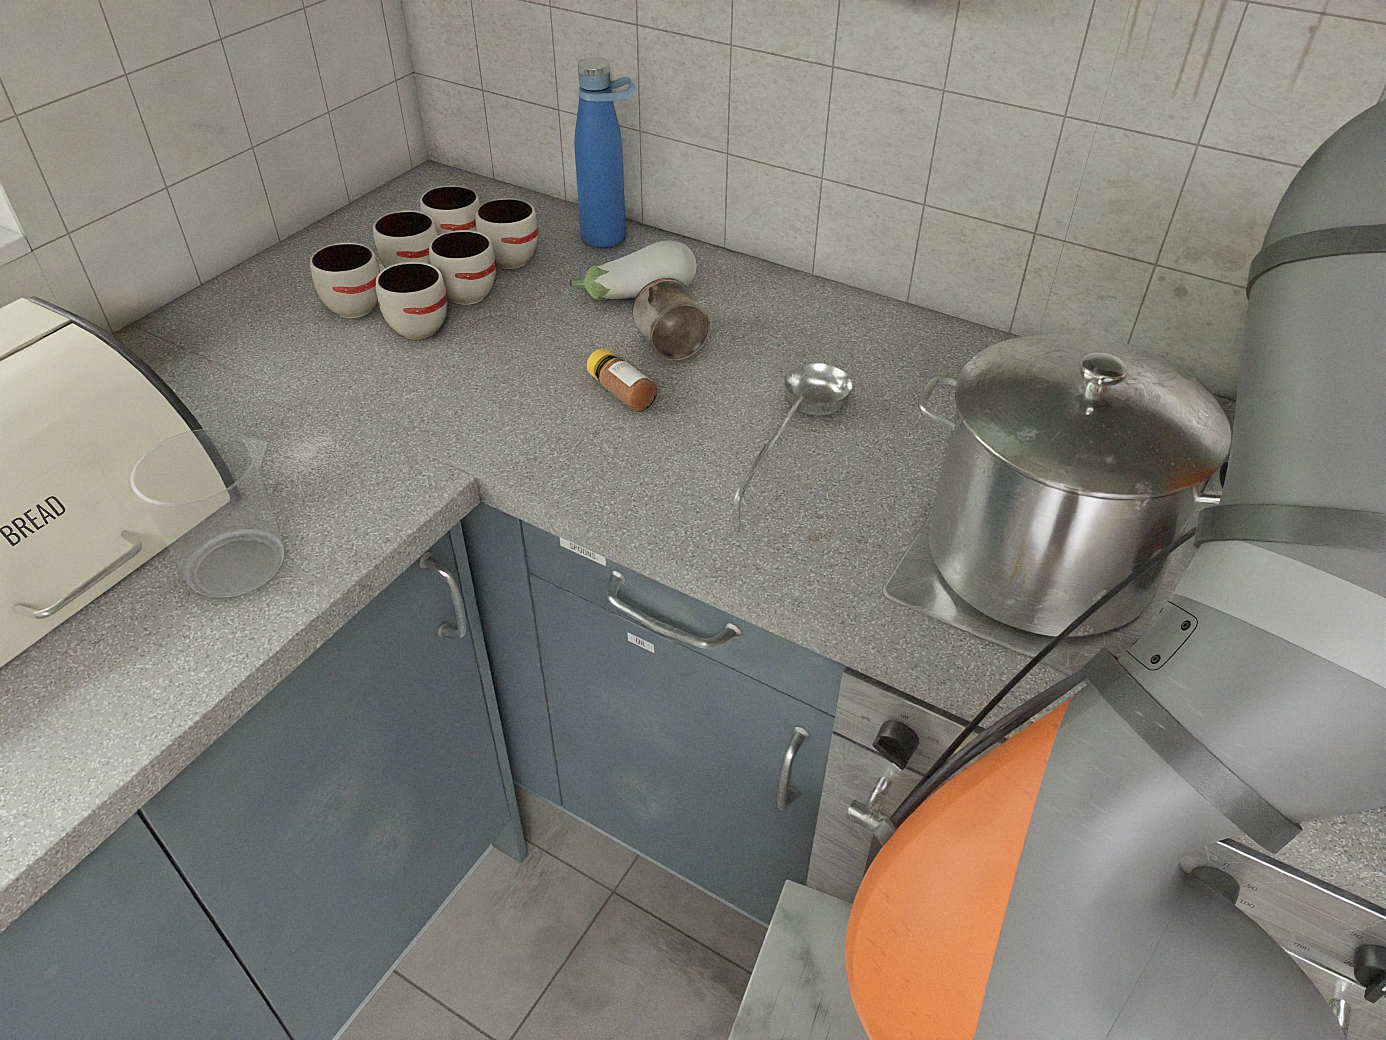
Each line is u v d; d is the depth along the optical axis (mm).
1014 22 1185
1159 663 481
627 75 1499
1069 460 889
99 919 995
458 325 1435
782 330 1429
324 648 1141
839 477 1205
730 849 1513
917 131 1322
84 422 1046
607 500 1175
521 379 1344
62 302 1339
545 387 1331
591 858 1841
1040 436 908
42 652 1013
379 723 1287
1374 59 1032
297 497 1177
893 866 524
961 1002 471
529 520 1200
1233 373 1294
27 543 992
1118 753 470
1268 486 471
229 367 1361
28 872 851
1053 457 893
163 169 1393
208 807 1072
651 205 1617
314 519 1151
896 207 1400
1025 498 916
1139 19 1118
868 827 1094
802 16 1311
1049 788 483
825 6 1289
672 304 1315
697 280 1524
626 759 1516
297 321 1442
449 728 1441
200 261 1494
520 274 1535
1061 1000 448
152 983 1096
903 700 1035
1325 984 958
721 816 1467
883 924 513
